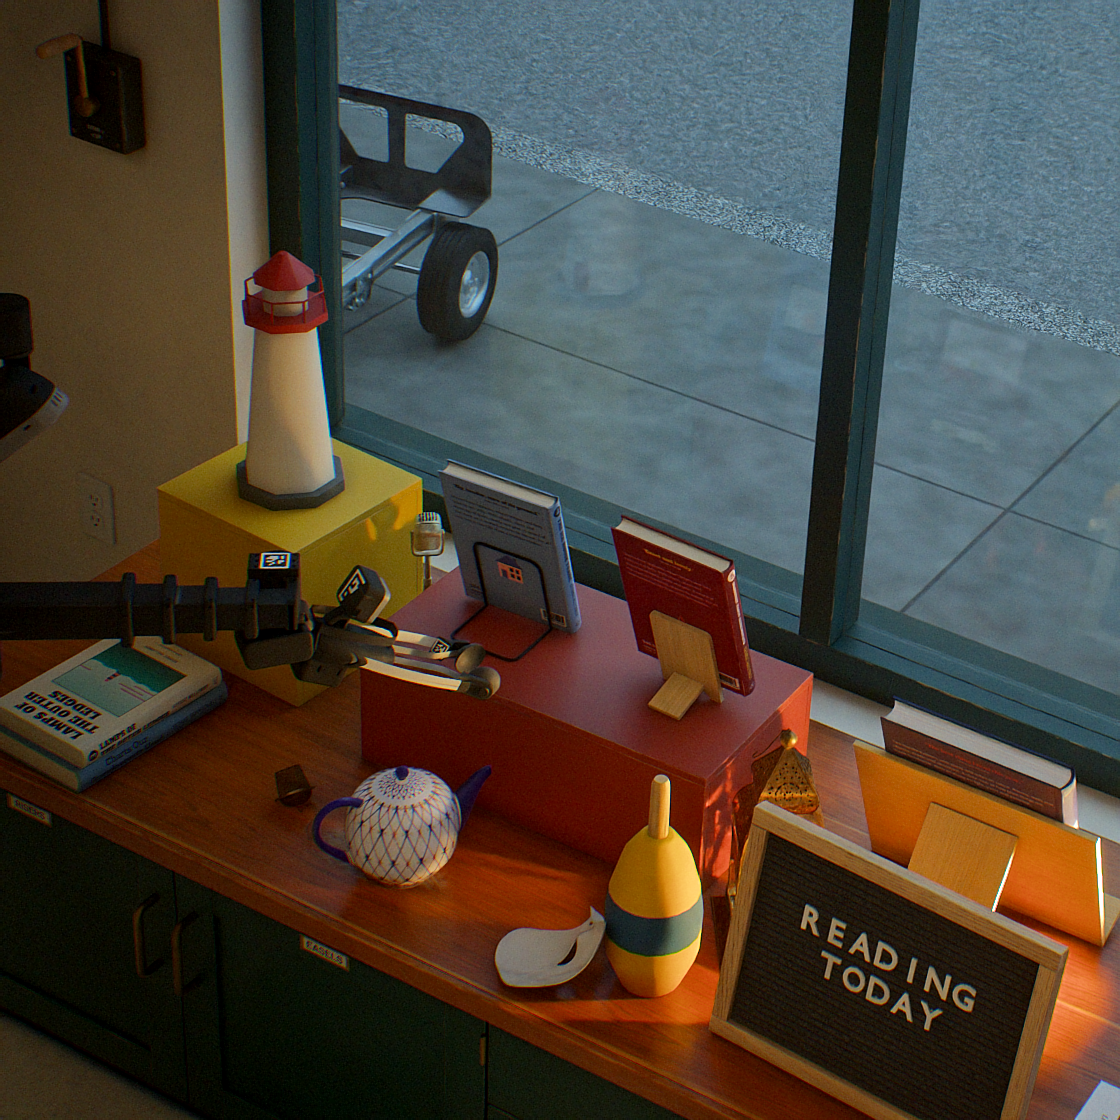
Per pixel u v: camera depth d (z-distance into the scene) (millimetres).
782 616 3612
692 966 3055
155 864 3214
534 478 3979
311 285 3788
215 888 3142
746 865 2883
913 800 3120
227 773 3291
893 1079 2844
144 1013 3376
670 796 3106
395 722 3287
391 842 3050
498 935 3071
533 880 3164
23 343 2573
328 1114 3266
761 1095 2881
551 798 3208
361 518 3404
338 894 3109
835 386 3363
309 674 2801
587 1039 2933
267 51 3610
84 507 4083
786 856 2861
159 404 3901
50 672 3337
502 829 3244
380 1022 3132
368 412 4112
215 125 3599
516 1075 3033
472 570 3305
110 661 3370
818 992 2875
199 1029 3316
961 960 2766
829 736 3479
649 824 2910
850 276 3278
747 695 3176
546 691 3192
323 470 3412
